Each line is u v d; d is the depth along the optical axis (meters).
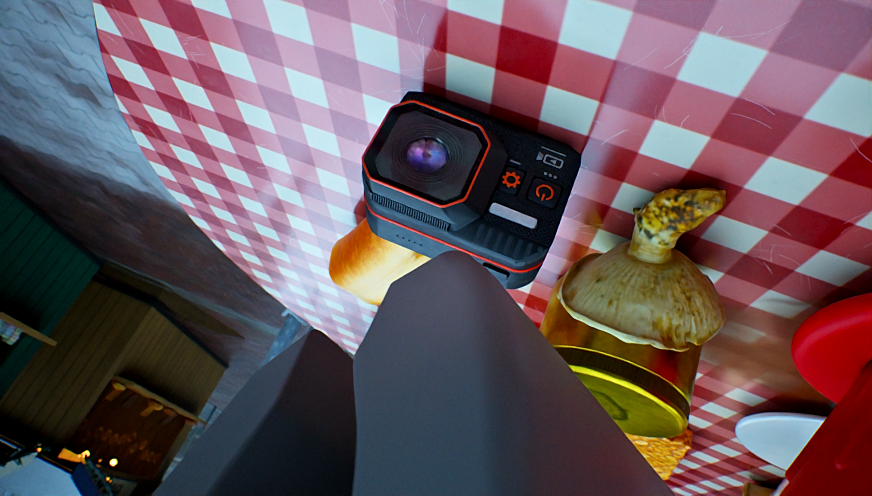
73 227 5.716
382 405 0.064
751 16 0.141
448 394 0.057
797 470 0.195
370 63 0.212
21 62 2.950
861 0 0.128
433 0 0.176
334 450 0.092
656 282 0.201
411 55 0.200
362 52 0.209
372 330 0.086
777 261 0.215
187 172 0.372
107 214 4.794
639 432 0.281
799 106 0.157
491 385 0.054
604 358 0.242
